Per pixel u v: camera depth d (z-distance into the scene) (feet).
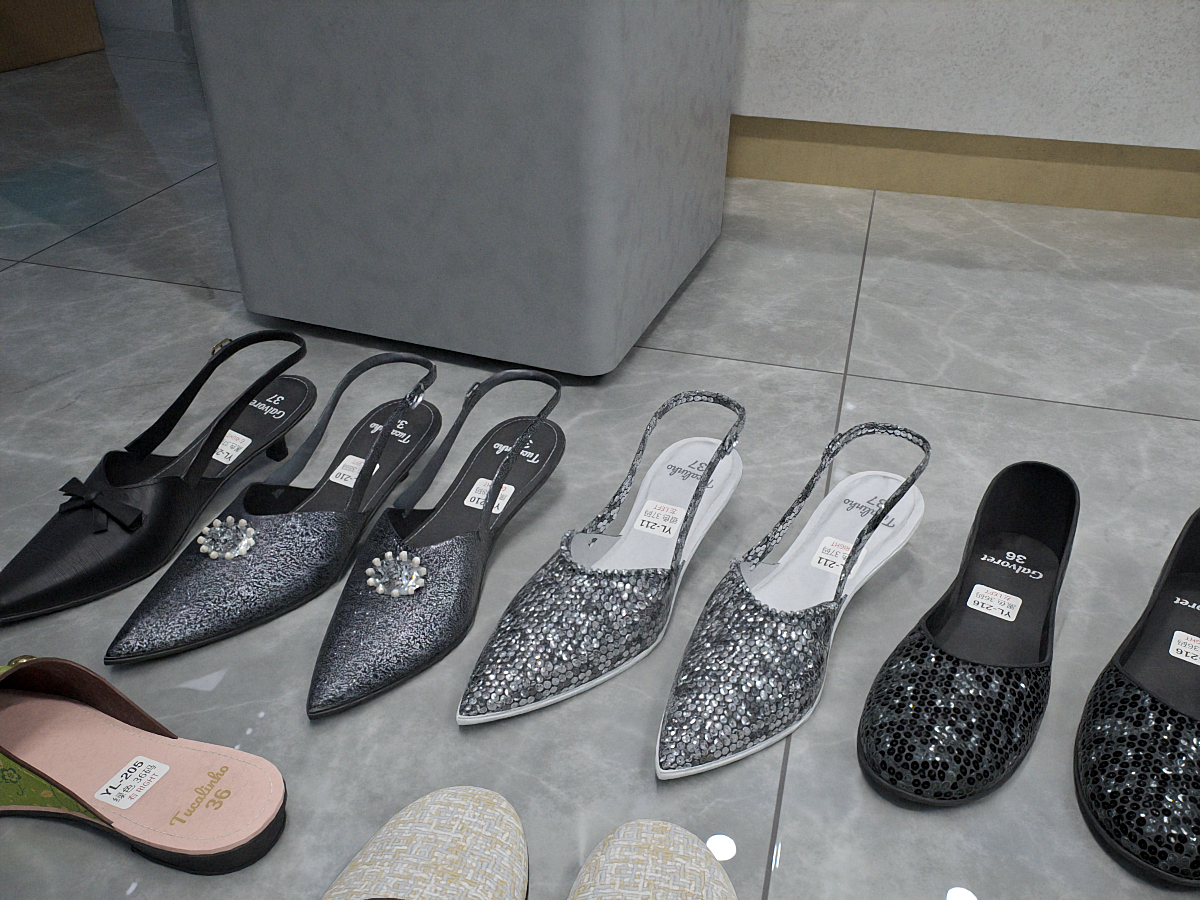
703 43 2.934
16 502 2.296
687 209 3.132
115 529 2.040
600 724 1.779
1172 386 2.835
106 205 3.877
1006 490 2.146
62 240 3.579
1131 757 1.618
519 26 2.322
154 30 6.494
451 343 2.822
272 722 1.772
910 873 1.548
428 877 1.383
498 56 2.373
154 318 3.084
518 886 1.444
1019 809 1.650
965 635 1.948
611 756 1.721
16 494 2.321
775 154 4.228
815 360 2.934
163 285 3.285
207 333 3.008
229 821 1.524
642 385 2.794
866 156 4.141
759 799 1.654
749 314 3.185
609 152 2.430
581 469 2.443
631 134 2.504
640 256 2.773
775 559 2.169
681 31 2.717
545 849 1.570
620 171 2.484
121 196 3.963
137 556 2.053
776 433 2.596
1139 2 3.603
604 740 1.749
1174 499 2.382
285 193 2.766
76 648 1.917
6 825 1.597
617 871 1.422
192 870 1.522
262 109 2.662
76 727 1.719
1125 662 1.895
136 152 4.424
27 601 1.944
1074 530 1.977
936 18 3.780
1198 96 3.700
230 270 3.396
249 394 2.237
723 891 1.422
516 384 2.786
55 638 1.938
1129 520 2.310
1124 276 3.475
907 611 2.039
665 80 2.672
